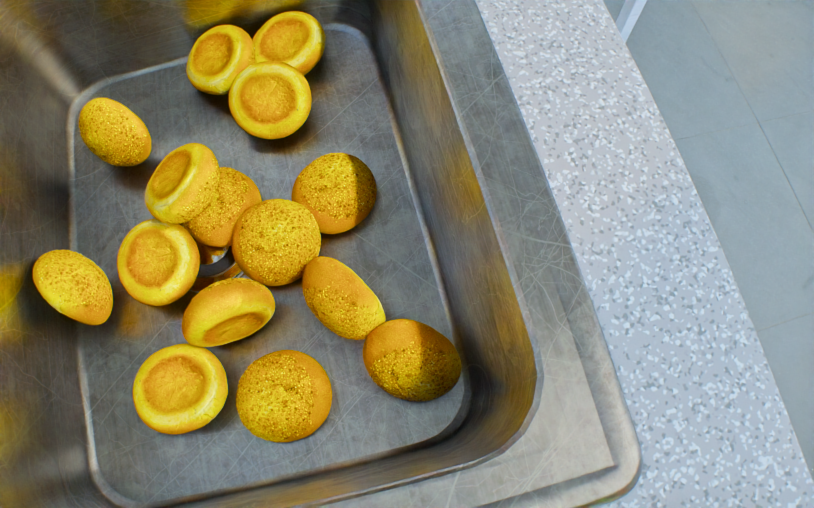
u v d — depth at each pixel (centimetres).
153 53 55.8
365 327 43.1
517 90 35.7
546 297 31.1
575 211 33.0
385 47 52.1
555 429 28.8
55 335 44.8
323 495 29.6
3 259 40.3
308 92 51.8
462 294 43.8
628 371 29.9
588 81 35.9
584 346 30.0
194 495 43.7
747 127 137.8
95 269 46.1
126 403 46.2
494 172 33.6
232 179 49.4
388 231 50.9
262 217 46.2
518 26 37.4
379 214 51.5
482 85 35.6
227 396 46.4
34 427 38.8
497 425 34.4
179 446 45.0
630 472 27.8
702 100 140.5
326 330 48.1
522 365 32.6
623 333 30.6
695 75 143.1
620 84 35.9
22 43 47.6
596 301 31.2
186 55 57.2
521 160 33.6
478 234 36.1
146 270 46.3
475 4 37.8
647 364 30.0
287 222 46.1
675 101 140.4
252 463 44.6
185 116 55.2
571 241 32.4
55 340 44.6
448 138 38.1
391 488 28.0
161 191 45.1
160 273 46.1
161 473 44.3
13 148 44.8
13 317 39.9
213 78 52.4
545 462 28.2
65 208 51.3
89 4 48.2
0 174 42.2
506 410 34.5
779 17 150.2
